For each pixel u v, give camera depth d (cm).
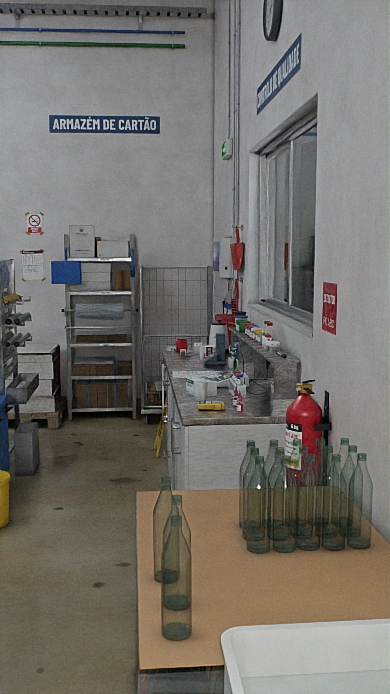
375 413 244.1
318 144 313.9
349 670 145.7
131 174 710.8
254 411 329.4
